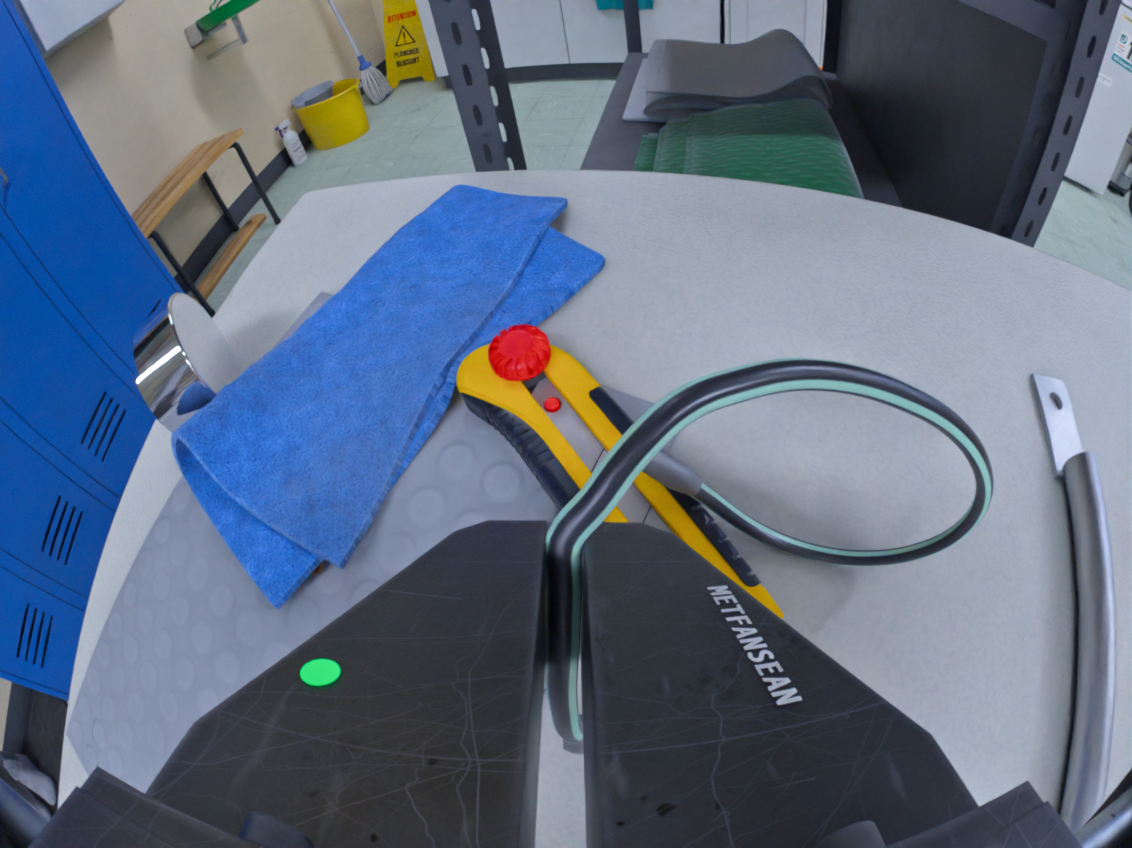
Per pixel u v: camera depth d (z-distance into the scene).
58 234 0.699
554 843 0.136
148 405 0.189
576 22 1.750
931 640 0.152
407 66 2.260
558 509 0.200
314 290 0.295
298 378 0.237
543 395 0.211
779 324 0.236
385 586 0.068
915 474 0.188
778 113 0.625
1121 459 0.164
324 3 1.817
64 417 0.819
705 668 0.053
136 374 1.063
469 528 0.088
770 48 0.777
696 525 0.171
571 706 0.095
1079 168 1.360
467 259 0.272
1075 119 0.189
